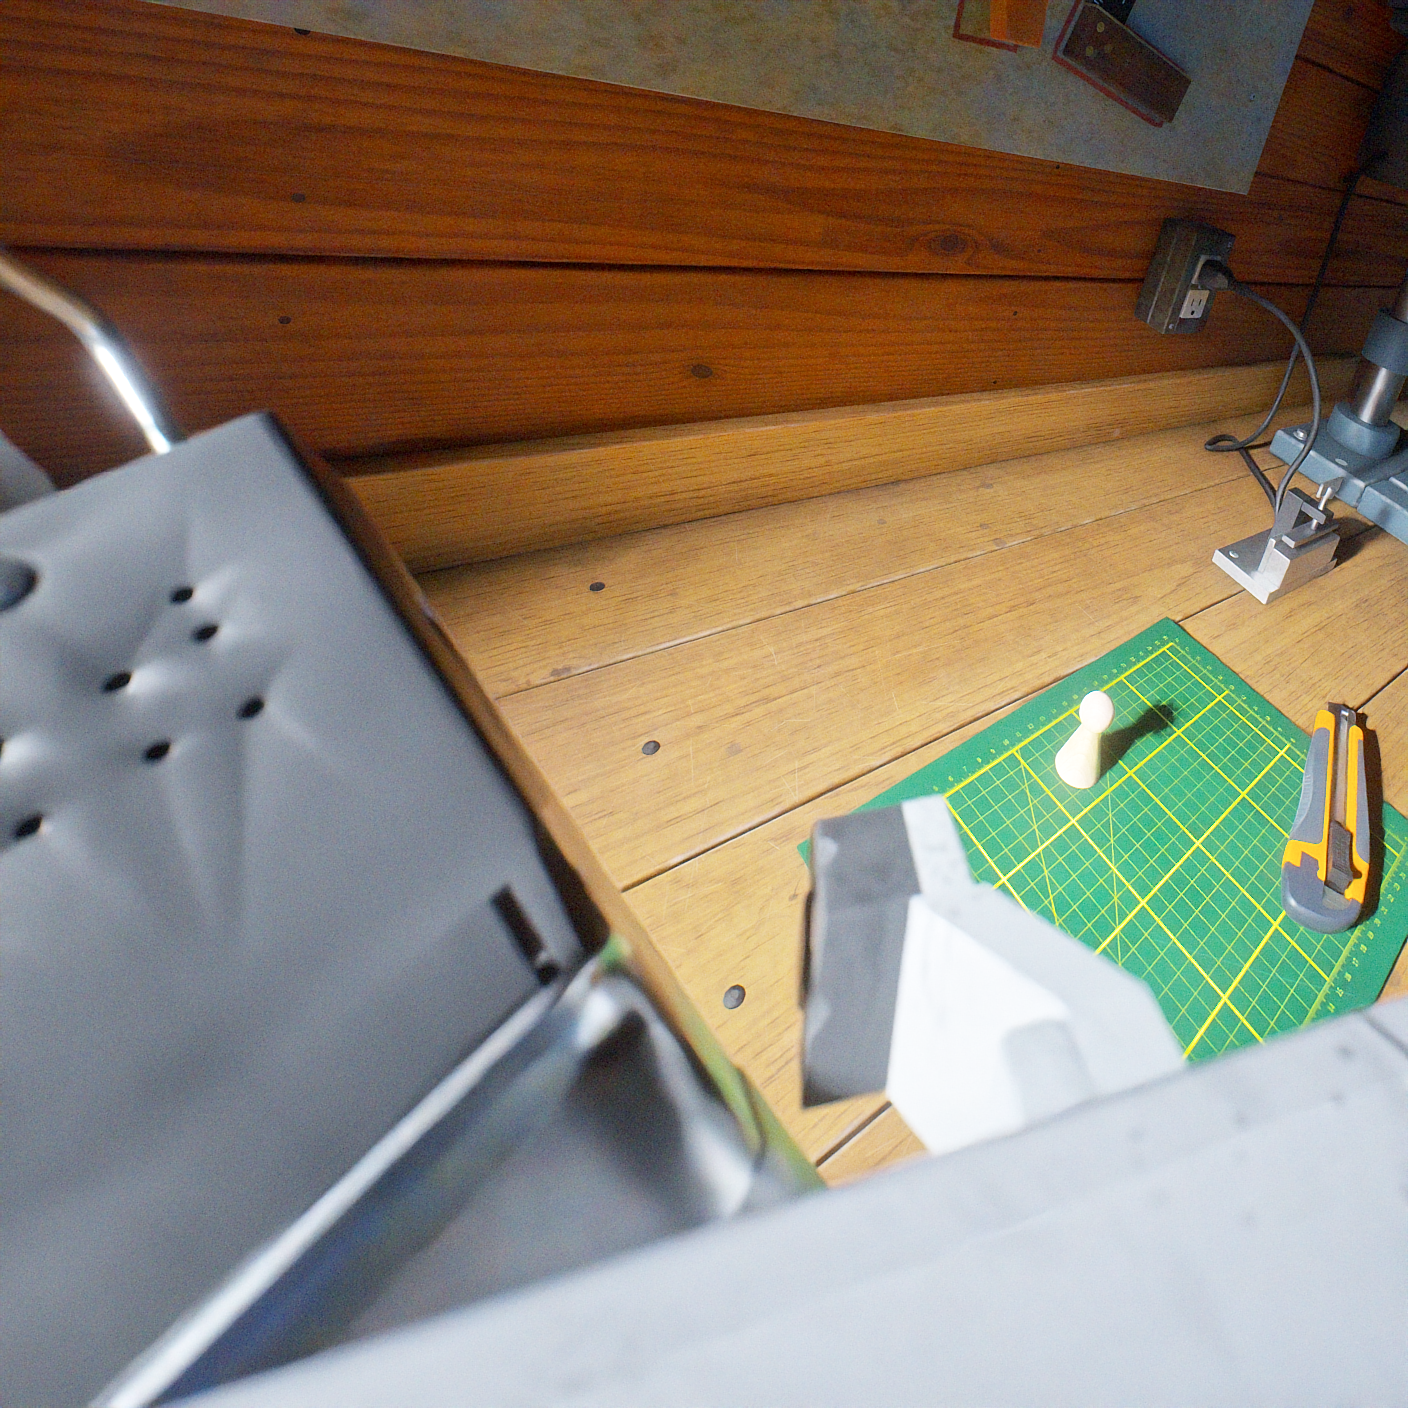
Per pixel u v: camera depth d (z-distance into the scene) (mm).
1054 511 683
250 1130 53
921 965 73
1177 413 917
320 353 387
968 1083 68
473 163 400
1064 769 428
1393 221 1173
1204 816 432
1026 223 673
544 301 446
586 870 73
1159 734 477
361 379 402
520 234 426
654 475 506
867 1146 271
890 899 75
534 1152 58
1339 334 1192
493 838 65
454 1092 56
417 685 68
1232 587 653
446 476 426
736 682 429
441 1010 59
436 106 382
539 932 64
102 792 58
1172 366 912
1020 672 496
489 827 66
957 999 70
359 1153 54
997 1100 59
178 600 66
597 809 348
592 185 440
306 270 372
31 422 332
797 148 512
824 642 473
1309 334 1123
